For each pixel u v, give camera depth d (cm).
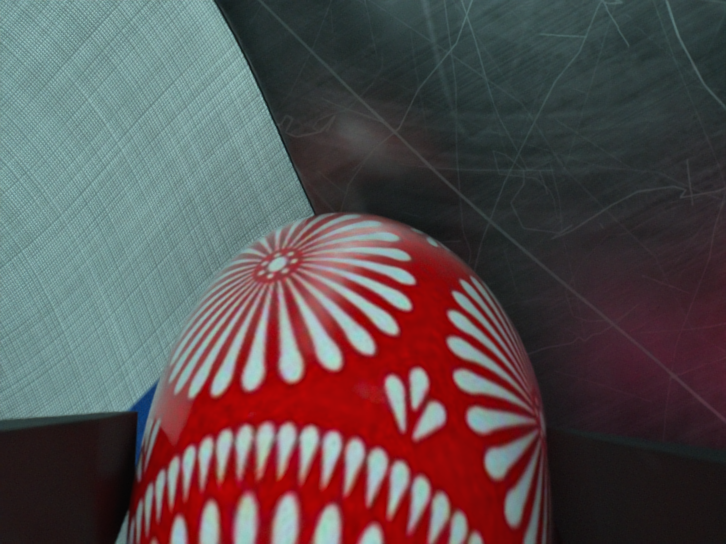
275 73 13.2
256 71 13.2
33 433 5.8
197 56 13.3
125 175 13.7
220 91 13.2
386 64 12.8
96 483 6.8
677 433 12.1
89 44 13.7
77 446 6.5
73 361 14.1
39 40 13.8
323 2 12.9
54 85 13.8
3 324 14.4
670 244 12.0
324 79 13.0
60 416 7.0
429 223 12.7
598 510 6.4
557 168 12.3
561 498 7.4
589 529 6.6
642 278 12.1
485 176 12.5
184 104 13.4
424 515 6.0
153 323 13.7
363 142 12.9
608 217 12.2
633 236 12.1
